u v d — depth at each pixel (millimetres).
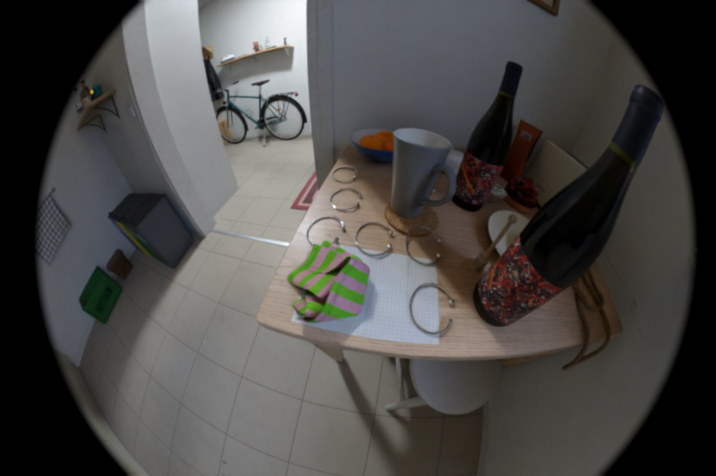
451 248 292
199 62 662
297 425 568
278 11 1152
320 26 296
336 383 719
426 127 507
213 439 418
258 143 2502
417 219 323
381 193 377
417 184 260
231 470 334
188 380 577
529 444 274
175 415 421
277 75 1922
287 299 223
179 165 832
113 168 654
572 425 177
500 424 464
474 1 180
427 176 248
